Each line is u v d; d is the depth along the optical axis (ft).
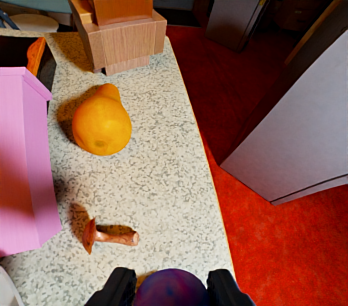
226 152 3.679
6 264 0.470
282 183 2.641
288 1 6.224
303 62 1.602
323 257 2.934
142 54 0.834
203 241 0.603
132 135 0.751
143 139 0.750
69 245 0.525
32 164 0.435
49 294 0.454
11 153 0.386
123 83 0.879
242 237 2.939
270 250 2.879
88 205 0.599
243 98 4.537
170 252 0.571
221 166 3.402
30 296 0.447
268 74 5.384
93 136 0.528
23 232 0.373
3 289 0.308
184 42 5.398
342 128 1.478
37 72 0.656
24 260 0.480
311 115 1.594
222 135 3.857
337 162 1.750
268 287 2.578
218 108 4.203
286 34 7.565
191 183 0.696
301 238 3.050
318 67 1.270
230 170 3.314
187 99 0.889
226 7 4.566
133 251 0.555
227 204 3.184
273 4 6.099
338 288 2.732
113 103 0.562
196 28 6.062
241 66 5.271
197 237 0.607
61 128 0.715
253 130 2.283
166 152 0.739
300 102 1.581
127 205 0.623
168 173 0.700
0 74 0.398
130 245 0.523
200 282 0.224
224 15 4.775
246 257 2.781
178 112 0.842
